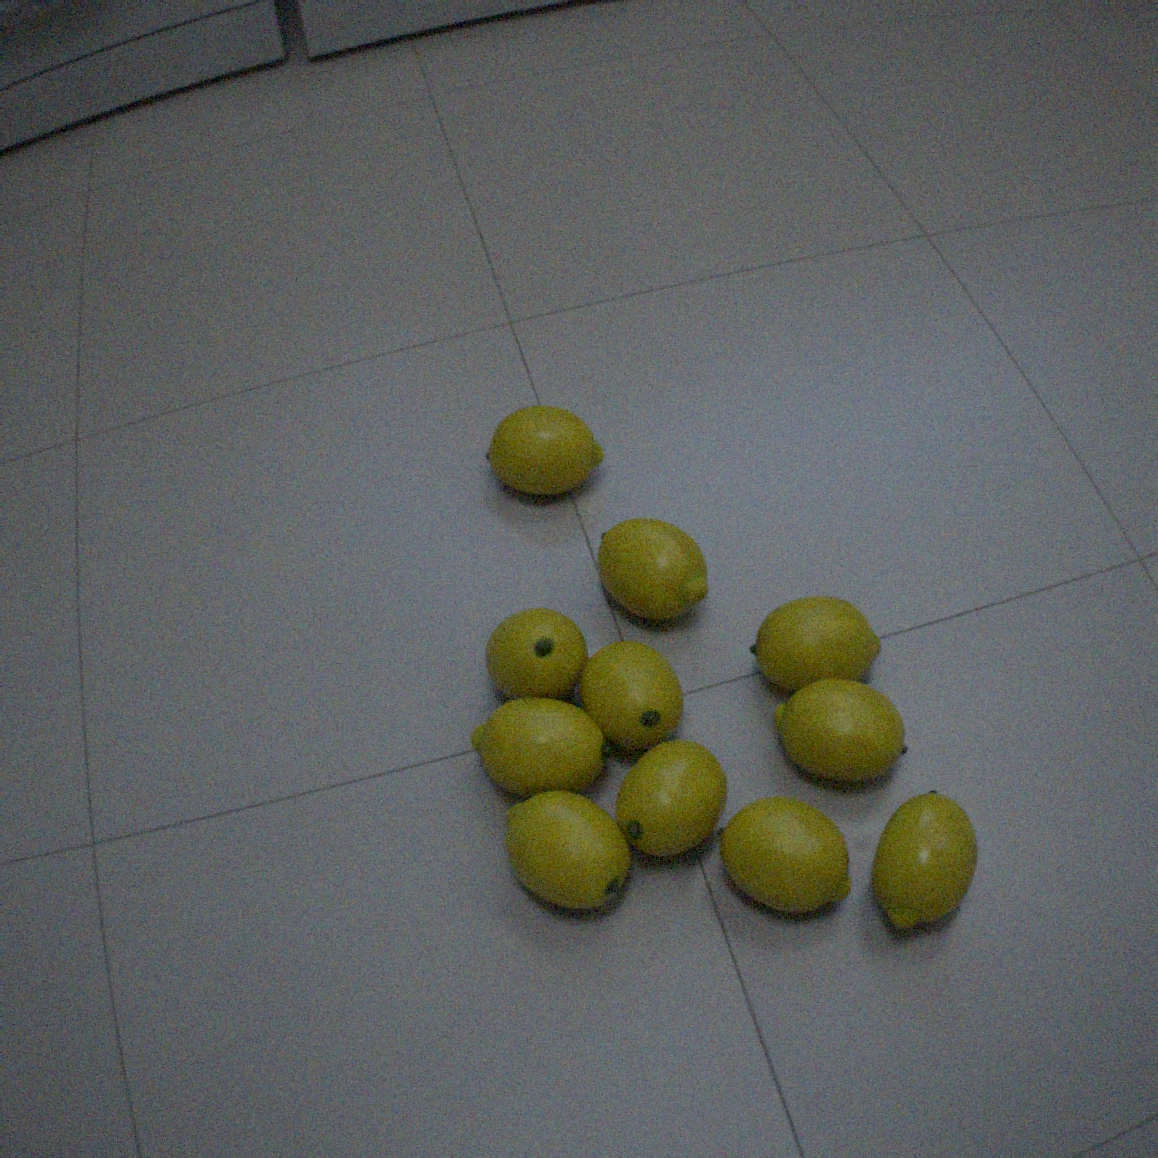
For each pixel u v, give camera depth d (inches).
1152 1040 31.81
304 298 51.97
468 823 37.65
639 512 44.15
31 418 49.15
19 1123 31.94
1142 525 42.55
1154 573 41.31
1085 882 35.04
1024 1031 32.55
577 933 35.41
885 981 33.89
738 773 38.10
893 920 33.46
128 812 38.33
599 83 60.32
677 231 52.94
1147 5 65.94
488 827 37.54
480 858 36.96
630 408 47.03
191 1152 31.70
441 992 34.55
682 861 36.53
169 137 60.77
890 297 49.91
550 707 36.85
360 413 47.77
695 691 39.87
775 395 47.02
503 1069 33.12
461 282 51.81
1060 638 40.08
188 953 35.46
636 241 52.69
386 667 41.05
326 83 62.34
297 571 43.55
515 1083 32.86
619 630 41.37
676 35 62.89
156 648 42.00
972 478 44.20
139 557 44.38
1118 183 54.28
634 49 62.18
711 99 58.95
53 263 55.33
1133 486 43.60
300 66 63.74
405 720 39.86
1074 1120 30.73
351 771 38.88
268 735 39.78
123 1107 32.48
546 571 42.92
